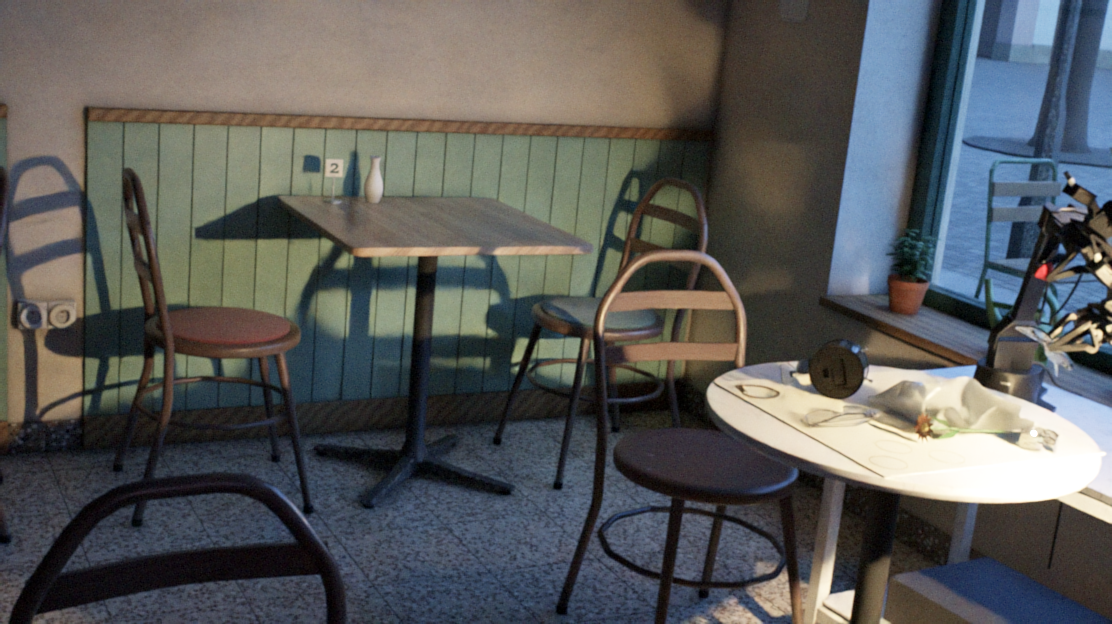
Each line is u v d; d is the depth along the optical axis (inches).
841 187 159.23
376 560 134.47
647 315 162.86
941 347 143.81
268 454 159.10
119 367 154.56
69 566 127.09
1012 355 112.62
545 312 160.69
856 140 158.16
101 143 147.40
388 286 166.51
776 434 90.16
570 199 174.56
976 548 141.81
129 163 149.23
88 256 149.84
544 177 172.11
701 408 186.10
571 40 169.47
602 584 134.01
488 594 129.60
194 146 151.87
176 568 62.64
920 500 149.00
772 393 98.67
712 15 177.46
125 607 120.54
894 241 164.60
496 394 176.86
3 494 141.29
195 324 140.77
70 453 153.73
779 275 170.21
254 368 161.61
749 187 175.27
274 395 163.59
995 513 139.32
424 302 151.62
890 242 164.36
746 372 103.72
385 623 122.16
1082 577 129.73
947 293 159.72
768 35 170.81
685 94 178.70
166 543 133.72
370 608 124.65
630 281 181.74
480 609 126.48
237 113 152.56
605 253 178.92
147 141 149.48
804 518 155.52
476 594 129.36
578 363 156.59
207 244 155.33
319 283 162.48
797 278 167.02
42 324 148.28
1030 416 99.55
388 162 162.42
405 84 161.41
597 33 170.81
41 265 148.39
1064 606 115.15
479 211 158.08
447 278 169.74
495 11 164.06
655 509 127.26
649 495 157.88
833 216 160.65
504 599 128.91
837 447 88.42
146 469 136.30
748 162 175.31
